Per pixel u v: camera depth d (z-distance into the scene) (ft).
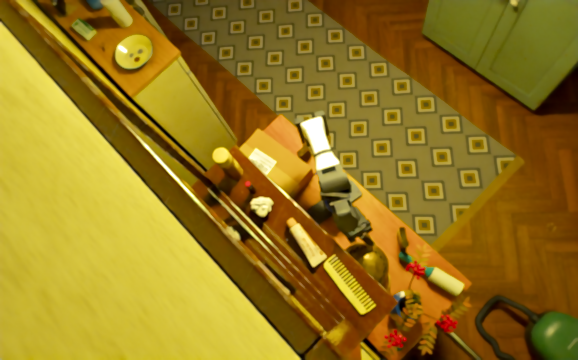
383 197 7.821
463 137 7.903
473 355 6.772
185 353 0.531
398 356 4.614
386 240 4.987
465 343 6.847
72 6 6.037
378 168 7.994
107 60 5.662
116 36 5.754
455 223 7.495
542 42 6.373
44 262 0.428
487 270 7.203
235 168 3.974
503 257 7.221
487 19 6.825
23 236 0.435
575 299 6.868
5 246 0.393
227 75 9.137
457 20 7.411
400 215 7.683
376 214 5.093
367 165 8.045
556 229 7.213
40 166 0.653
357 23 8.990
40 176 0.617
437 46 8.542
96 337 0.395
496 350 6.750
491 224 7.404
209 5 9.730
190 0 9.859
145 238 0.813
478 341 6.918
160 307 0.588
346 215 3.691
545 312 6.522
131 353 0.423
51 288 0.399
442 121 8.057
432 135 8.010
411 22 8.791
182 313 0.641
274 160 5.175
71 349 0.350
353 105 8.445
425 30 8.259
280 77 8.893
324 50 8.910
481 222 7.440
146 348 0.458
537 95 7.257
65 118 1.125
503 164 7.654
